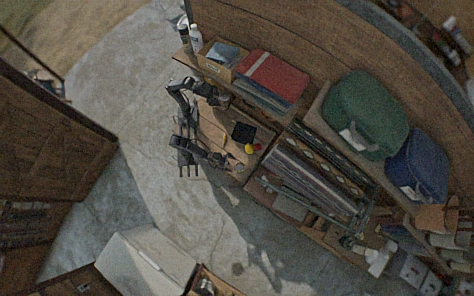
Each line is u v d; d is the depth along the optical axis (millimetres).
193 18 897
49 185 1476
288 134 1027
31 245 1576
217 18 806
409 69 398
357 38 466
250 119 1554
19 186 1069
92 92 2669
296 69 783
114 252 1298
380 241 1354
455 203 498
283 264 2046
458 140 378
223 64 889
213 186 2290
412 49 338
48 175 1416
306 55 699
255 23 709
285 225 2171
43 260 1921
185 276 1502
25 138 999
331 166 984
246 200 2249
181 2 3288
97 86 2698
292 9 537
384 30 367
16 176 1008
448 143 430
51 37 3303
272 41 751
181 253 1934
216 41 948
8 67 650
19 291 511
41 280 1816
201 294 1799
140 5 3336
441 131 433
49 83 2015
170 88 1115
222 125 1565
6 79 682
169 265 1504
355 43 488
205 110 1600
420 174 438
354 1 360
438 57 1859
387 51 418
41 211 1631
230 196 2261
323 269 2011
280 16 598
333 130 662
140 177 2311
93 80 2739
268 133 1549
